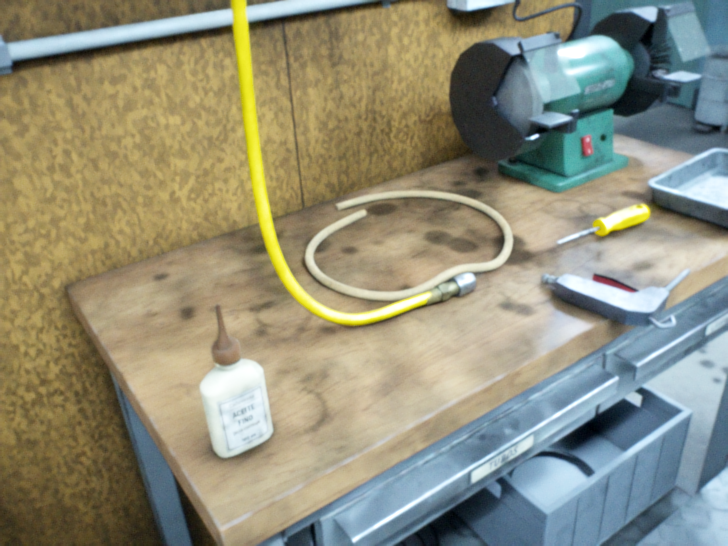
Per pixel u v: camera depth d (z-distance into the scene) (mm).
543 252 913
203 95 919
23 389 932
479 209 1035
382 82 1079
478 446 731
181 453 623
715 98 3782
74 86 822
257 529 570
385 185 1144
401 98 1113
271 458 611
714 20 3973
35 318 904
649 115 4202
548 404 782
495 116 1001
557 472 1432
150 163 913
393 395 676
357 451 612
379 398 673
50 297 905
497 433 746
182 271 923
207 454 620
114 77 845
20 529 1013
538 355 720
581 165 1099
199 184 966
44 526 1035
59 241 883
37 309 901
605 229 934
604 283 821
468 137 1065
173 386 708
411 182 1149
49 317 914
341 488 613
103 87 842
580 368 826
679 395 1981
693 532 1035
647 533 1296
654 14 1105
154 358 753
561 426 781
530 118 954
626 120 4144
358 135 1092
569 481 1409
